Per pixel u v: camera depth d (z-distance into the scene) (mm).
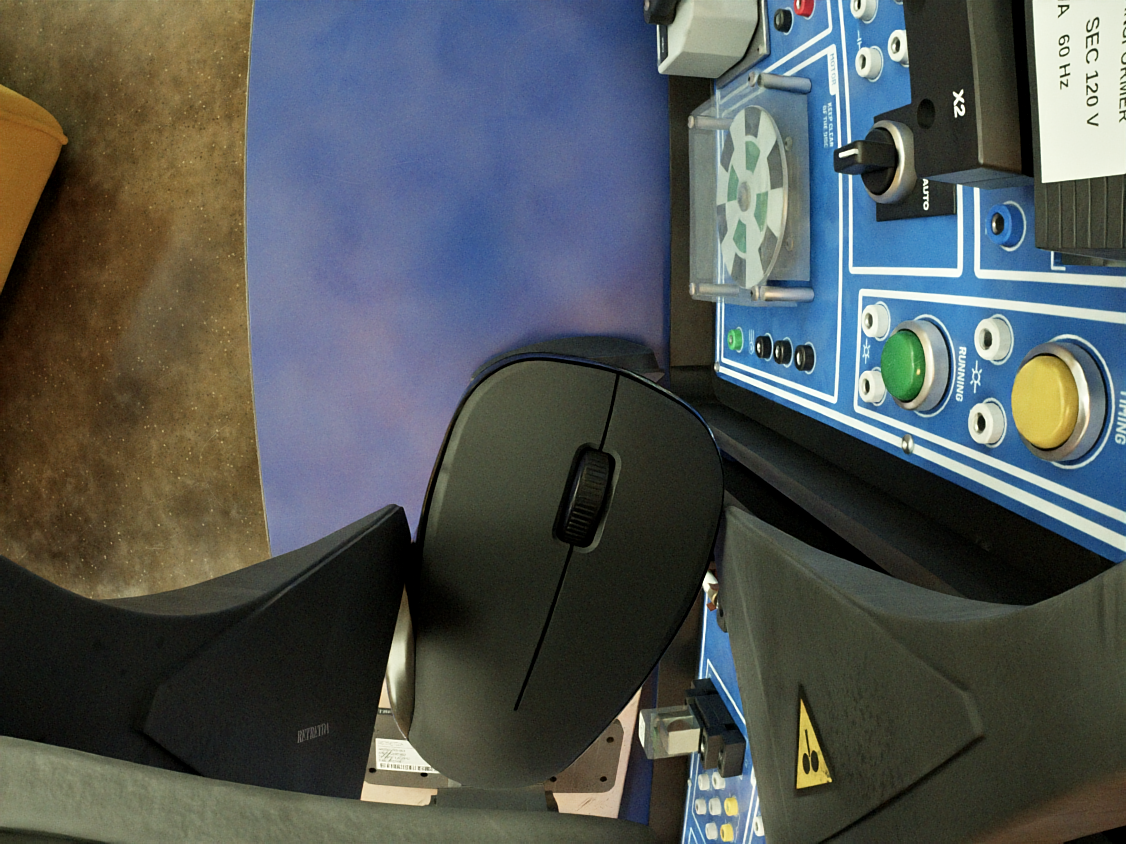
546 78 429
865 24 224
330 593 97
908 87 205
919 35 128
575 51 427
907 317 223
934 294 206
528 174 440
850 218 257
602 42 428
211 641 64
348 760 103
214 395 1165
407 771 494
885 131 210
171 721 54
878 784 66
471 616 125
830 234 275
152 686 52
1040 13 103
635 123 441
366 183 430
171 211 1092
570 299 459
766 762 106
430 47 416
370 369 453
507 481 126
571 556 125
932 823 56
